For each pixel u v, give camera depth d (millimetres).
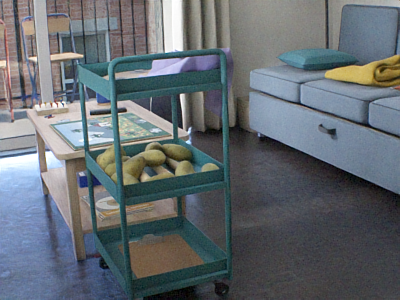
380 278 1935
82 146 2064
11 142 3696
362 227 2352
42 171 2831
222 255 1891
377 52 3508
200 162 1950
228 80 1783
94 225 2062
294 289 1903
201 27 3688
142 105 3047
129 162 1792
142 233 2141
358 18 3666
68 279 2021
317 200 2668
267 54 4102
